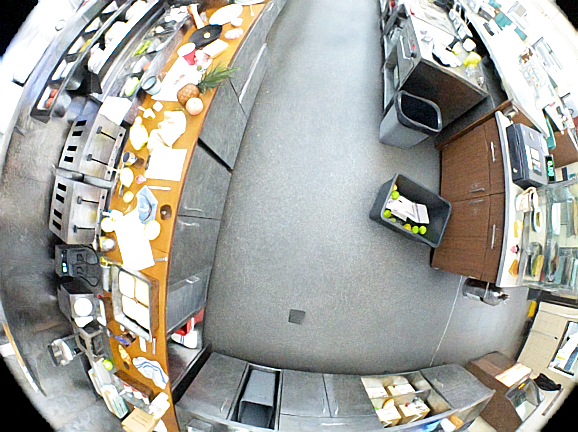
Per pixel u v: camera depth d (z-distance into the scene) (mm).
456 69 893
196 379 972
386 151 1731
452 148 1458
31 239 397
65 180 541
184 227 933
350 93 1790
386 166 1716
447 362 1500
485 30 754
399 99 1257
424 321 1569
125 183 742
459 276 1614
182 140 815
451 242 1329
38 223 458
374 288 1608
